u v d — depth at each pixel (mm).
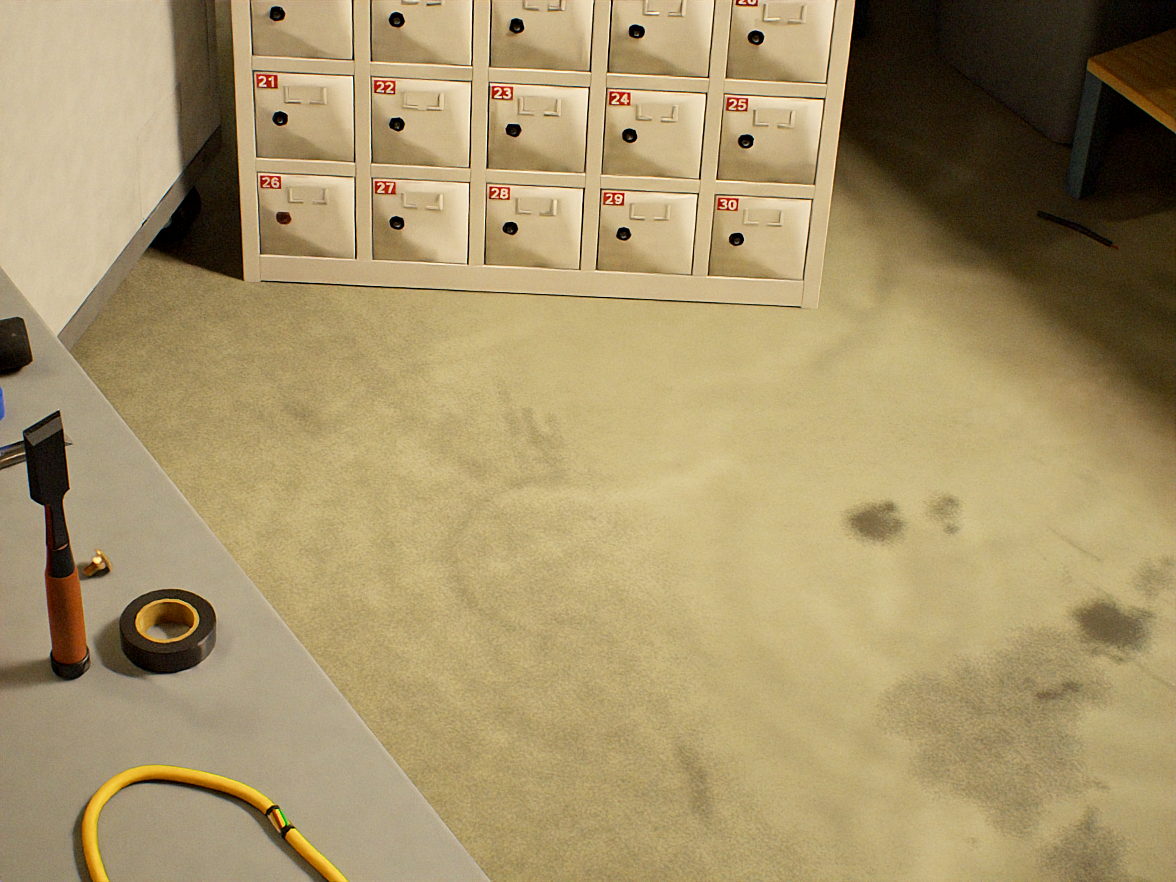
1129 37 3690
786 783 2848
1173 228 3643
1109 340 3450
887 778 2860
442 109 3288
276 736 1851
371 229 3406
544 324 3422
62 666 1874
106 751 1834
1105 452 3282
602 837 2780
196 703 1871
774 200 3366
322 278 3455
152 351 3345
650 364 3370
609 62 3244
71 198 3092
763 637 3012
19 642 1908
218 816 1794
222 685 1885
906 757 2884
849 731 2909
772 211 3376
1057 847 2798
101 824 1784
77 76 3033
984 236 3609
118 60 3132
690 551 3114
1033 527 3172
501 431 3260
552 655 2976
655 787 2835
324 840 1783
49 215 3045
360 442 3232
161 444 3213
